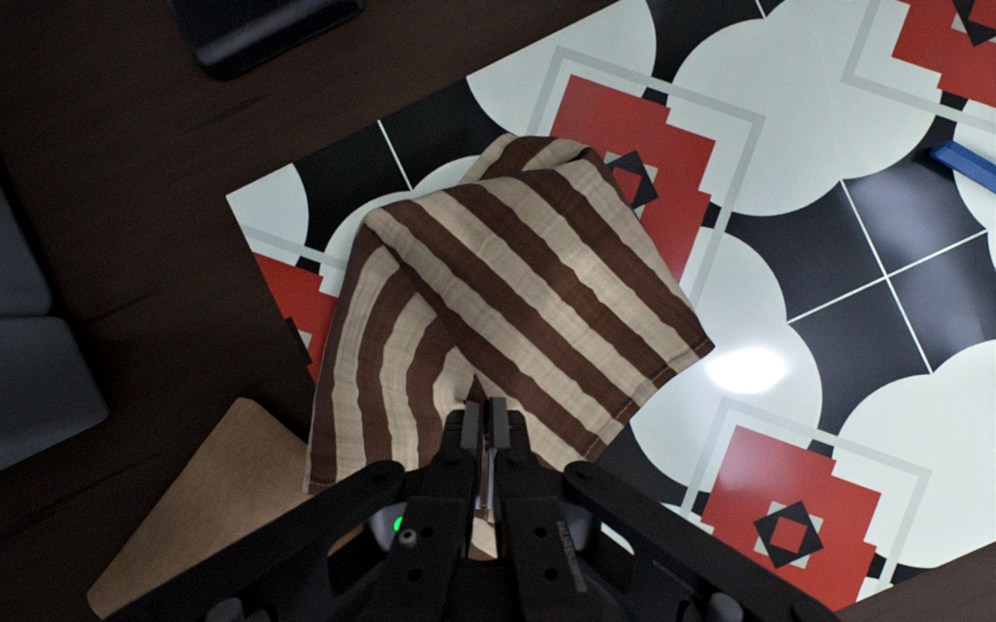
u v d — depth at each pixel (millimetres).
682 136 188
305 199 192
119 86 195
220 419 197
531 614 56
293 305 194
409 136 191
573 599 59
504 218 171
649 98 188
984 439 187
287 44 186
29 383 162
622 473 191
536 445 183
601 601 65
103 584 193
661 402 190
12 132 197
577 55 188
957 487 187
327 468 181
